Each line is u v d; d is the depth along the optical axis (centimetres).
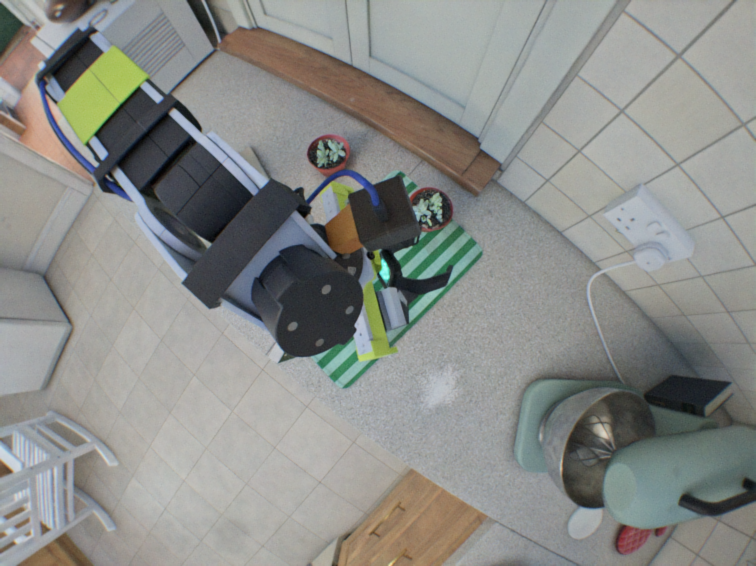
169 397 146.0
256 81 66.9
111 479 139.1
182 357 148.6
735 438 23.9
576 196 49.1
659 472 22.9
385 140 64.3
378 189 20.7
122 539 133.7
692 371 57.6
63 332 140.9
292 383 147.2
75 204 153.6
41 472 91.4
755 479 20.1
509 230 61.8
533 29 28.6
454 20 35.5
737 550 32.0
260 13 55.4
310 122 65.0
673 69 20.0
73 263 155.5
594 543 53.0
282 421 144.9
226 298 16.7
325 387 58.3
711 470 21.4
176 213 14.6
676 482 21.5
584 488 43.3
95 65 14.9
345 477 141.5
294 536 137.1
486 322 59.6
